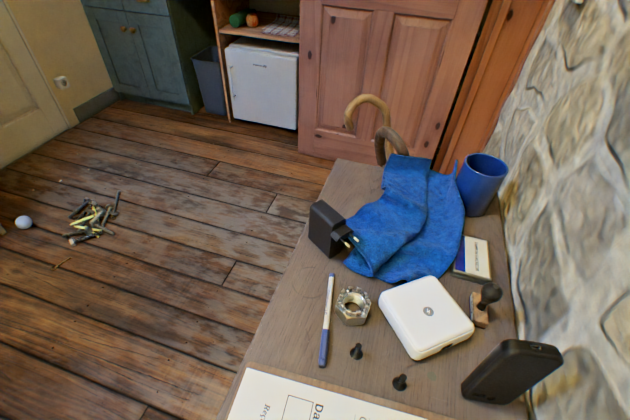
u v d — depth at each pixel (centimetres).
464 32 141.8
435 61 153.9
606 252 35.6
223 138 227.3
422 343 43.3
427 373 43.6
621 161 36.3
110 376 115.6
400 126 179.6
